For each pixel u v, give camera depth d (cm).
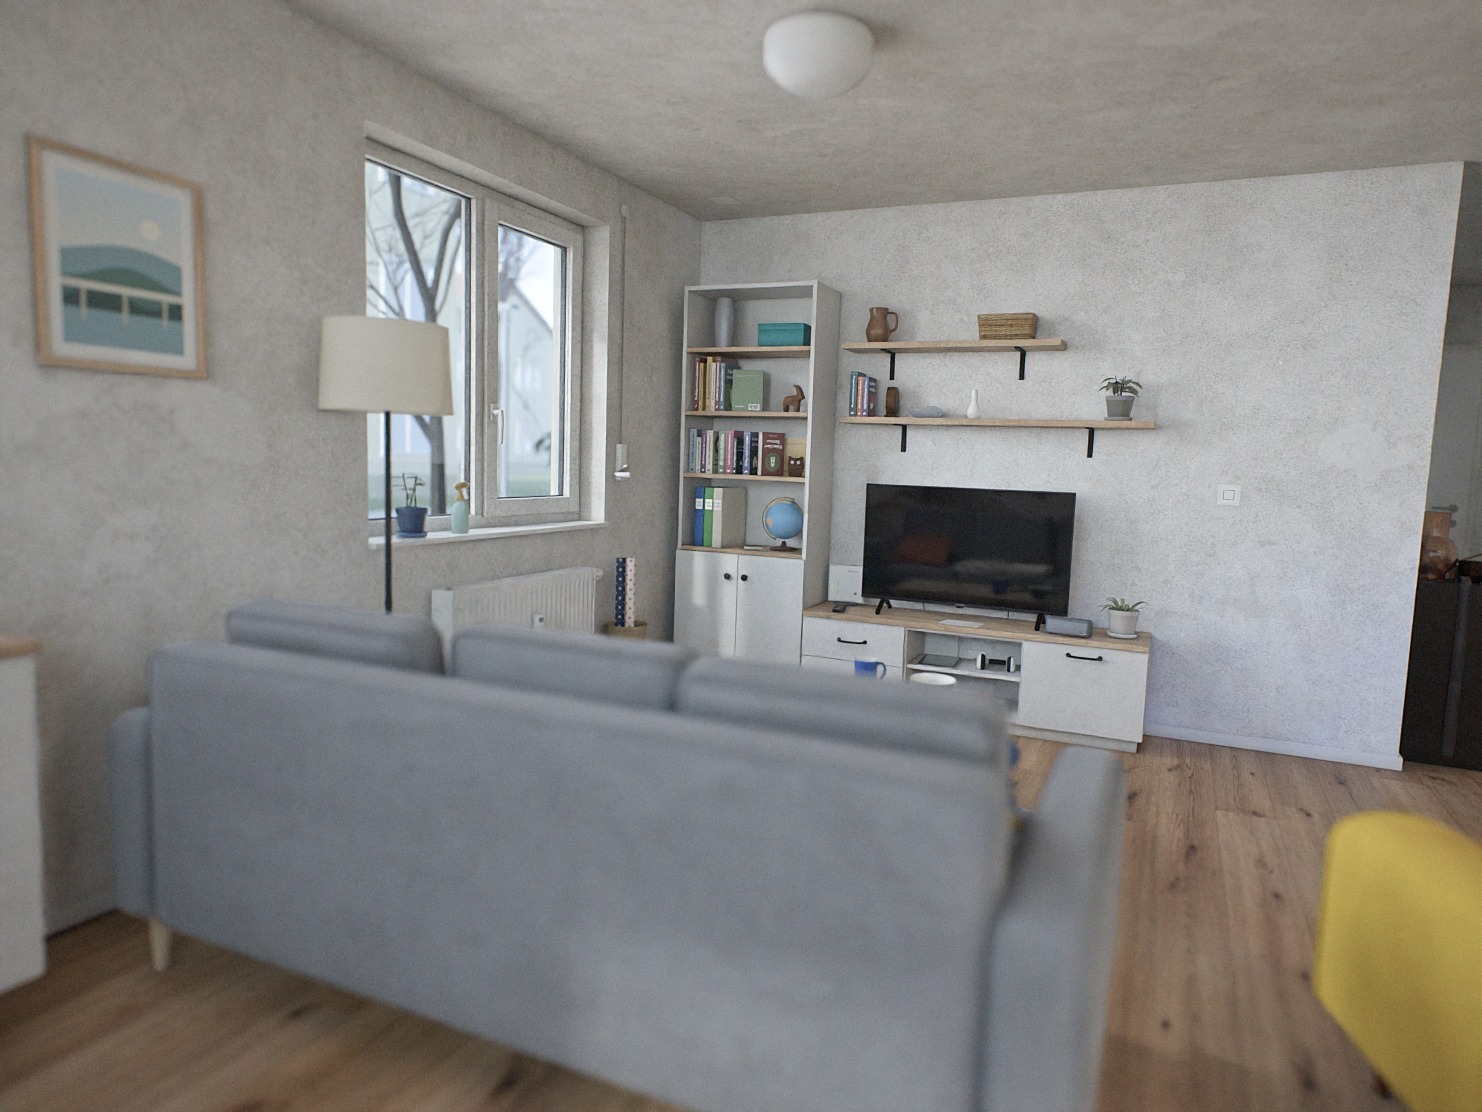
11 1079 177.8
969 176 407.5
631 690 175.5
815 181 422.5
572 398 427.6
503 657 187.5
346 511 301.3
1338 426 392.3
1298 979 227.8
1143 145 361.6
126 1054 185.7
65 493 225.4
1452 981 152.0
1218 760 396.7
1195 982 224.6
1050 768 378.0
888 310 454.5
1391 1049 167.6
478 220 366.3
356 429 302.6
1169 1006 214.2
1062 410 435.8
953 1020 132.7
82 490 228.8
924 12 260.4
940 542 443.8
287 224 274.5
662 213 465.2
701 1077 149.6
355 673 181.2
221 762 190.5
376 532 330.9
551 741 157.3
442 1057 187.4
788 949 141.8
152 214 237.8
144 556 243.6
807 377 481.7
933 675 320.1
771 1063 144.5
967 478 456.0
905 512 449.5
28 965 186.5
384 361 267.8
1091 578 436.4
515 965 163.6
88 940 226.6
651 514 477.0
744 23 270.7
